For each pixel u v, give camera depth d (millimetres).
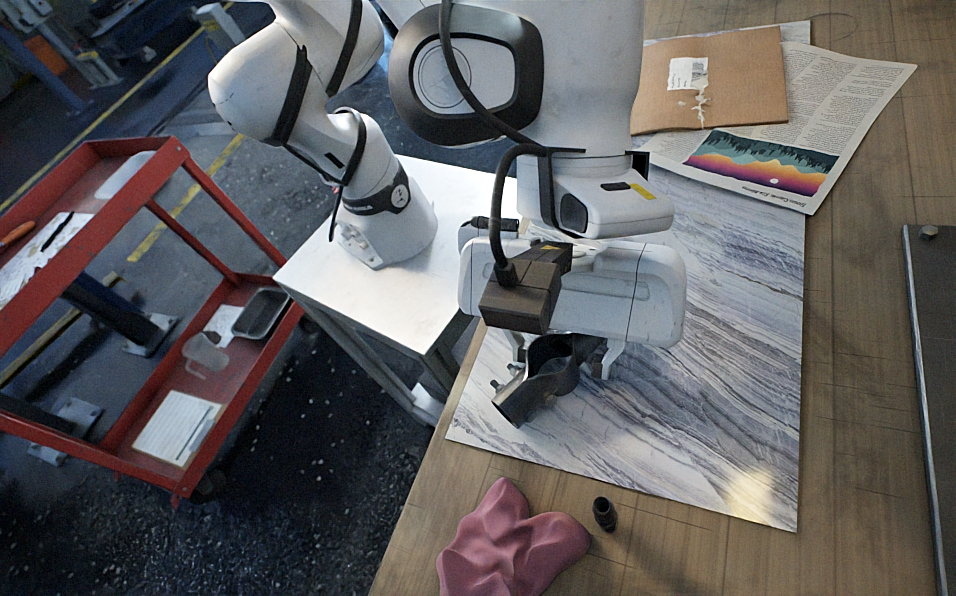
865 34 618
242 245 2449
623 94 322
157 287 2467
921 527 325
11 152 4616
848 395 385
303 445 1628
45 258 1228
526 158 352
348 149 701
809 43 638
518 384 432
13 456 2053
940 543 311
